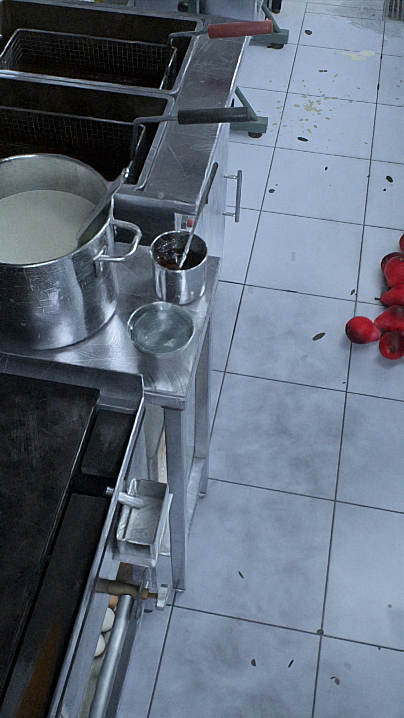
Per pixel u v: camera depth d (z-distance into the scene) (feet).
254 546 6.140
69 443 3.627
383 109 9.596
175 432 4.133
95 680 4.853
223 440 6.725
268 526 6.247
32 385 3.823
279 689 5.498
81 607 3.176
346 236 8.249
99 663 4.882
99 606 3.620
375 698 5.471
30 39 5.768
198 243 4.126
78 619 3.147
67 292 3.673
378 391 7.050
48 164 3.956
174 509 4.826
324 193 8.656
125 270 4.299
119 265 4.322
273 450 6.666
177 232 4.119
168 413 4.004
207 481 6.230
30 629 3.205
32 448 3.609
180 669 5.573
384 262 7.800
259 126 9.100
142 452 4.119
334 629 5.758
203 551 6.115
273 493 6.421
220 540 6.171
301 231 8.288
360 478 6.516
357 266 7.987
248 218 8.401
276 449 6.672
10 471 3.536
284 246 8.150
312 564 6.059
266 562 6.065
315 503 6.370
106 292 3.910
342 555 6.106
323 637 5.722
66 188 4.057
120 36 5.691
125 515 3.778
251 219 8.392
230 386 7.064
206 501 6.371
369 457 6.638
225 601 5.873
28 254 3.808
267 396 7.002
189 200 4.355
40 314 3.729
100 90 4.984
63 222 3.946
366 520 6.287
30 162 3.944
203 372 5.035
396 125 9.406
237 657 5.627
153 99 4.960
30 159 3.930
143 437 4.070
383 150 9.117
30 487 3.488
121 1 10.674
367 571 6.029
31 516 3.404
